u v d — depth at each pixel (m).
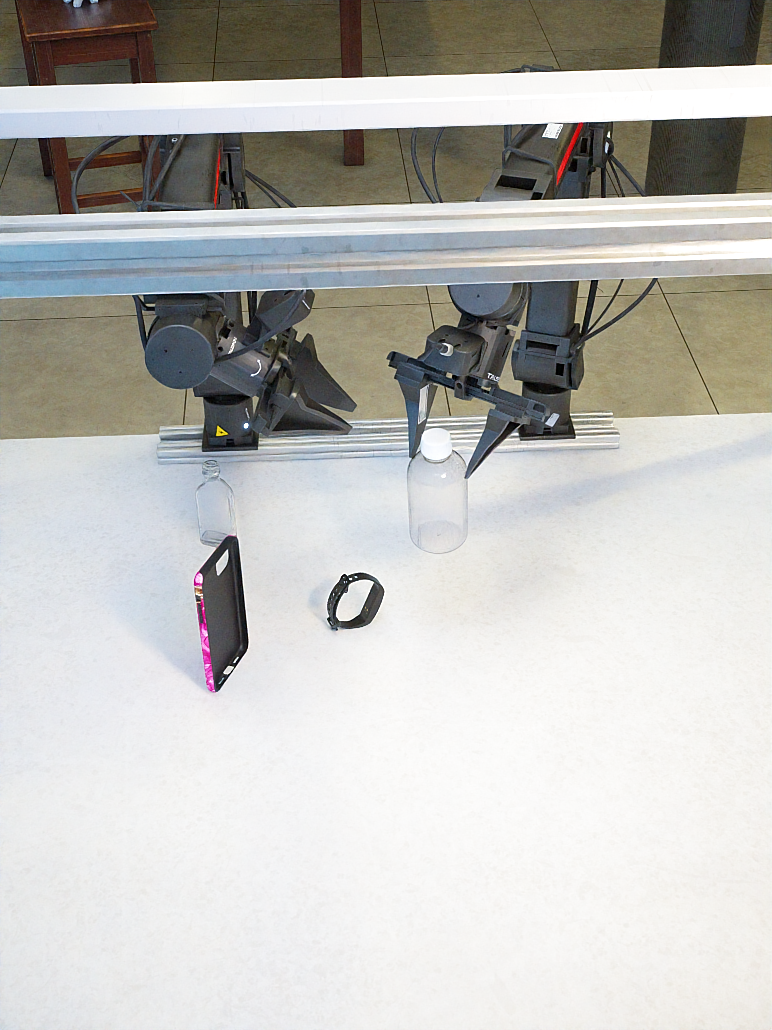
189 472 1.762
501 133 4.479
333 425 1.385
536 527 1.664
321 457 1.779
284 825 1.312
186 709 1.433
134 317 3.572
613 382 3.300
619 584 1.580
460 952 1.200
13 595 1.578
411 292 3.659
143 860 1.282
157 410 3.229
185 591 1.580
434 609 1.550
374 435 1.809
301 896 1.248
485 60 4.999
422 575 1.597
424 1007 1.159
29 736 1.406
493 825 1.309
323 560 1.620
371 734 1.402
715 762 1.367
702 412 3.194
